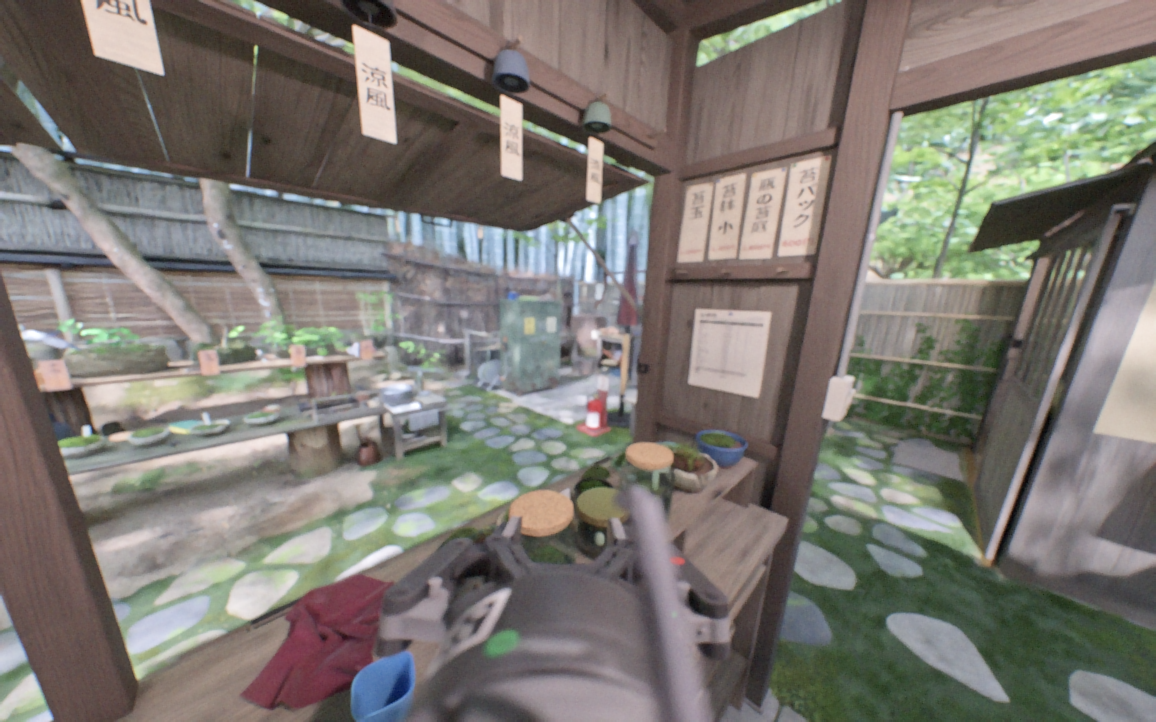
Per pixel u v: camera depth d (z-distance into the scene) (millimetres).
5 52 475
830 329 778
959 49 614
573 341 5245
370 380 4215
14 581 363
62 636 392
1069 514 1435
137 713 444
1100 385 1329
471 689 75
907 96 650
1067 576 1460
